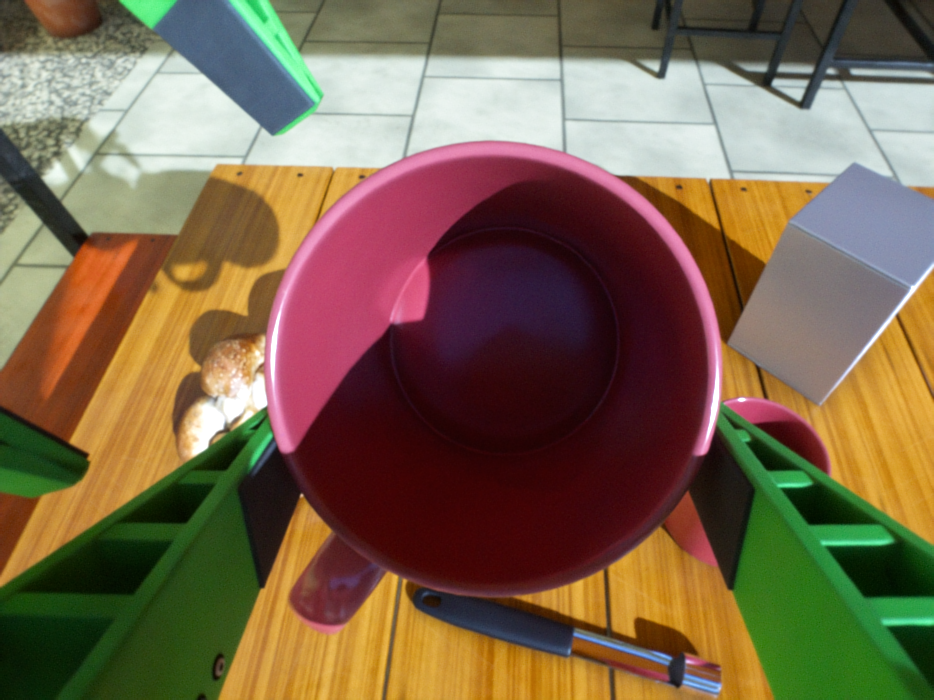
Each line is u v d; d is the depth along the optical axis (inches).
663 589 16.42
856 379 20.47
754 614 3.77
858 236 16.47
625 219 4.47
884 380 20.43
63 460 3.31
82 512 17.89
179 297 23.07
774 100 82.10
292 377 4.59
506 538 5.13
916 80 85.17
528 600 16.28
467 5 100.23
